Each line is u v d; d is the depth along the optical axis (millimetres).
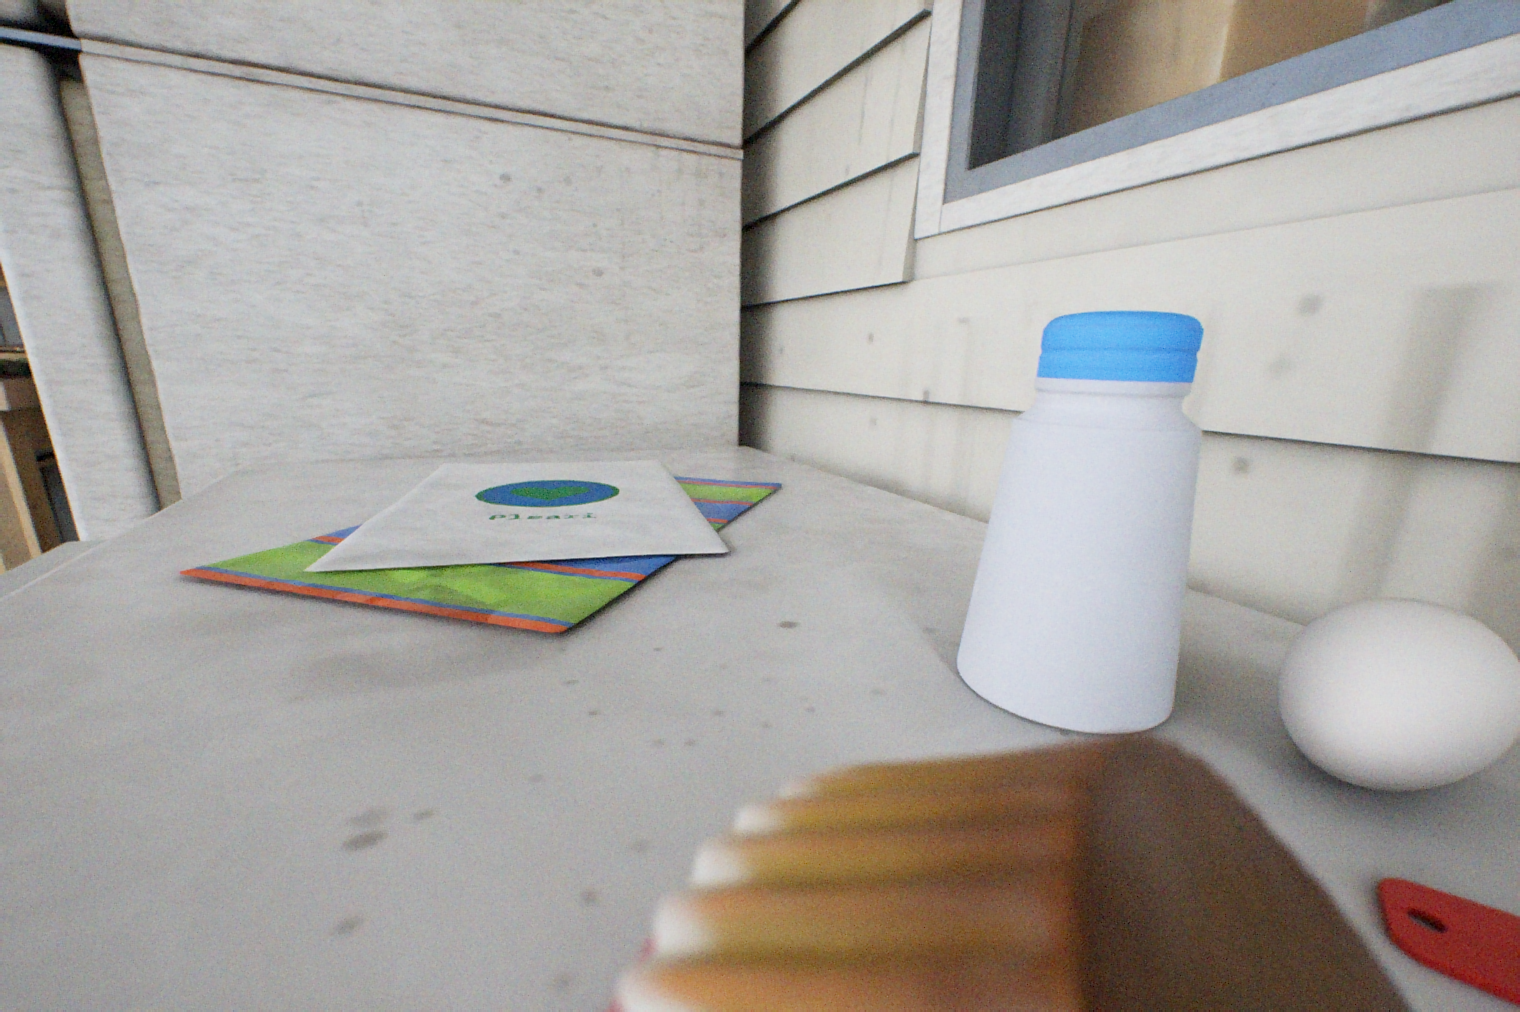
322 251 600
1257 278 329
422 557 296
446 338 660
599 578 280
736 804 144
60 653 205
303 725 170
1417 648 142
